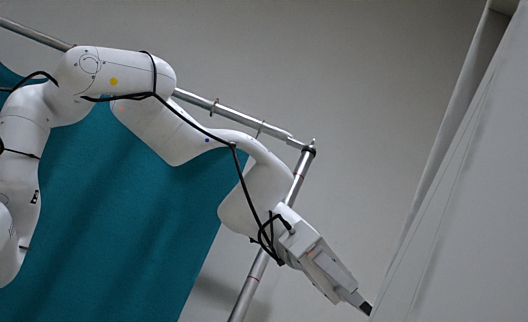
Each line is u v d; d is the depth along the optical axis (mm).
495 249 516
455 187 532
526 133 546
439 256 511
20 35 3606
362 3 3829
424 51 3772
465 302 502
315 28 3759
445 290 504
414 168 3566
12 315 2873
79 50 2157
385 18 3813
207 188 3261
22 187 2095
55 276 3026
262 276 3338
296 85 3650
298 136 3566
